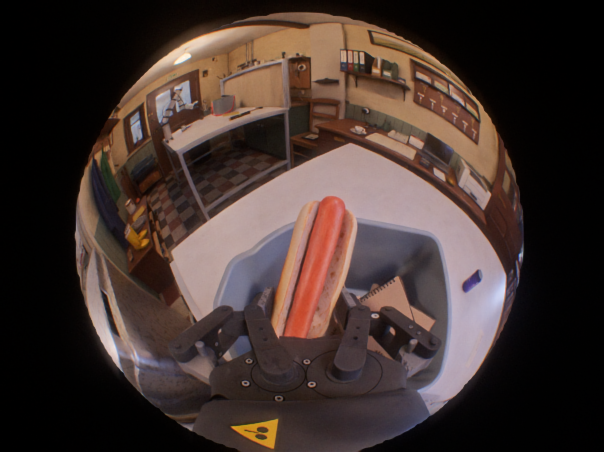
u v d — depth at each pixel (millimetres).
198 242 570
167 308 821
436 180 815
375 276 386
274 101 1401
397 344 69
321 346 67
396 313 87
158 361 223
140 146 1531
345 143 1227
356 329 71
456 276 438
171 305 1039
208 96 2036
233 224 619
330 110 1566
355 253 330
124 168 1403
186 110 1908
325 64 1046
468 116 367
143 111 1024
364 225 269
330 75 1160
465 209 723
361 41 477
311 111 1672
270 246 257
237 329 93
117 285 305
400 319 79
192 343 55
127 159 1388
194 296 441
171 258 1328
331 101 1408
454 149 844
